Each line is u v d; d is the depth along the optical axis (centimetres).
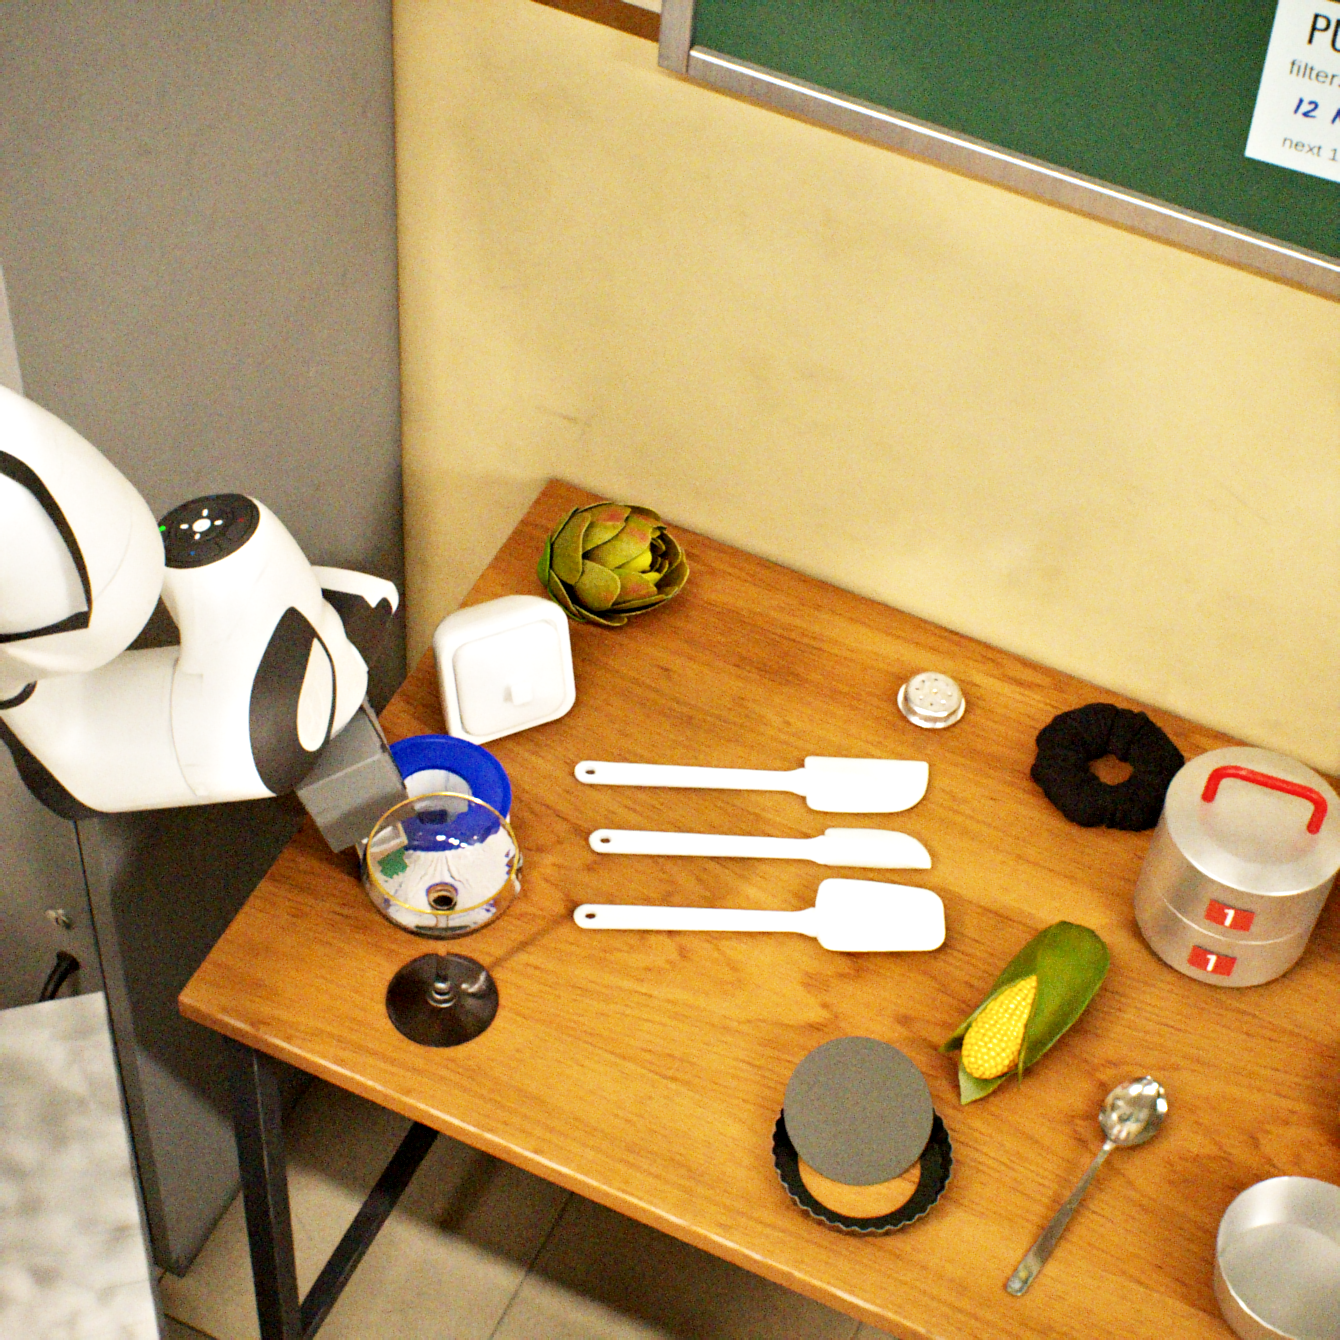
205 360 178.6
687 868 188.7
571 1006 180.6
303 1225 251.0
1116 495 188.1
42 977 212.2
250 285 180.8
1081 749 195.3
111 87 153.8
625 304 196.1
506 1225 252.3
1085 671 202.2
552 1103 175.6
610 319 197.9
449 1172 255.6
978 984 183.8
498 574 205.9
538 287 198.8
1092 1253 170.9
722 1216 171.0
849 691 200.3
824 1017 181.3
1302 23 153.3
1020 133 167.7
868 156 176.4
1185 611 193.1
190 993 179.5
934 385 188.3
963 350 184.8
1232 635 192.8
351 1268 231.5
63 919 202.5
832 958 184.5
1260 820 178.4
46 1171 172.6
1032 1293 168.8
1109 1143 174.3
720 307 192.1
